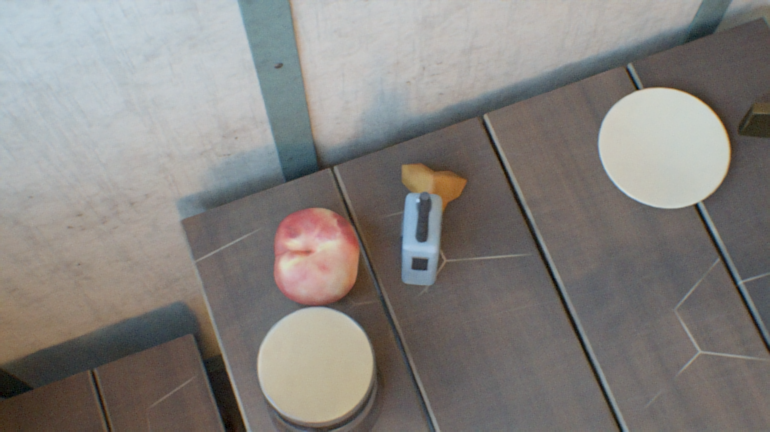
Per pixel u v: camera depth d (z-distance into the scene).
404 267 1.040
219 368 1.807
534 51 1.129
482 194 1.128
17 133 0.901
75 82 0.862
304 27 0.914
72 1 0.765
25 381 1.513
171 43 0.862
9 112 0.867
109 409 1.353
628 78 1.172
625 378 1.061
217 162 1.093
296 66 0.958
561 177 1.133
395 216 1.120
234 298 1.091
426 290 1.093
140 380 1.365
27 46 0.795
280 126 1.056
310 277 1.020
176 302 1.441
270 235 1.113
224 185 1.151
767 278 1.095
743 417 1.048
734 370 1.064
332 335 0.940
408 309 1.086
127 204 1.106
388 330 1.079
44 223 1.076
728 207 1.121
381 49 1.001
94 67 0.853
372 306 1.087
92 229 1.130
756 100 1.163
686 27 1.219
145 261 1.267
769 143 1.146
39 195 1.017
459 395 1.057
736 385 1.059
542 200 1.125
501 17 1.030
